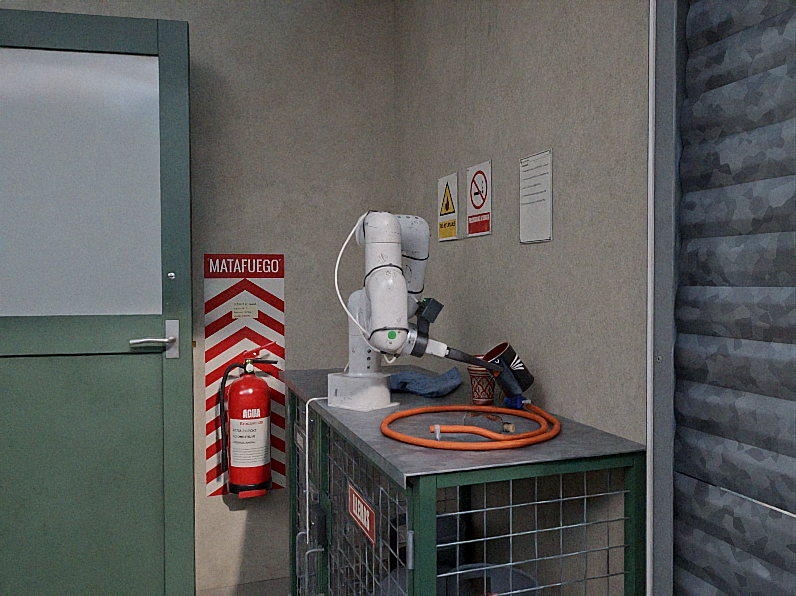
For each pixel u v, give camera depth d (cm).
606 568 134.1
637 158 123.8
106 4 220.5
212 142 232.6
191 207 213.6
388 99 253.7
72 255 205.8
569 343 145.4
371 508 132.8
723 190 100.1
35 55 202.7
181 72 209.0
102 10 220.1
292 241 242.7
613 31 130.0
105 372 208.6
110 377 208.9
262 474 224.8
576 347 142.9
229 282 235.4
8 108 201.6
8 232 202.4
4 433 203.8
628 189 126.3
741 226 96.7
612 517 132.1
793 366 87.6
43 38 201.7
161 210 208.9
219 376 235.0
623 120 127.5
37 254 204.0
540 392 157.0
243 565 239.4
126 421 210.0
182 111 209.4
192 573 213.3
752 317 93.6
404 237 149.4
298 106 242.4
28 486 205.3
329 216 247.1
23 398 204.5
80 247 206.2
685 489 105.0
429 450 119.0
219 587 236.6
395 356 141.4
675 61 101.8
